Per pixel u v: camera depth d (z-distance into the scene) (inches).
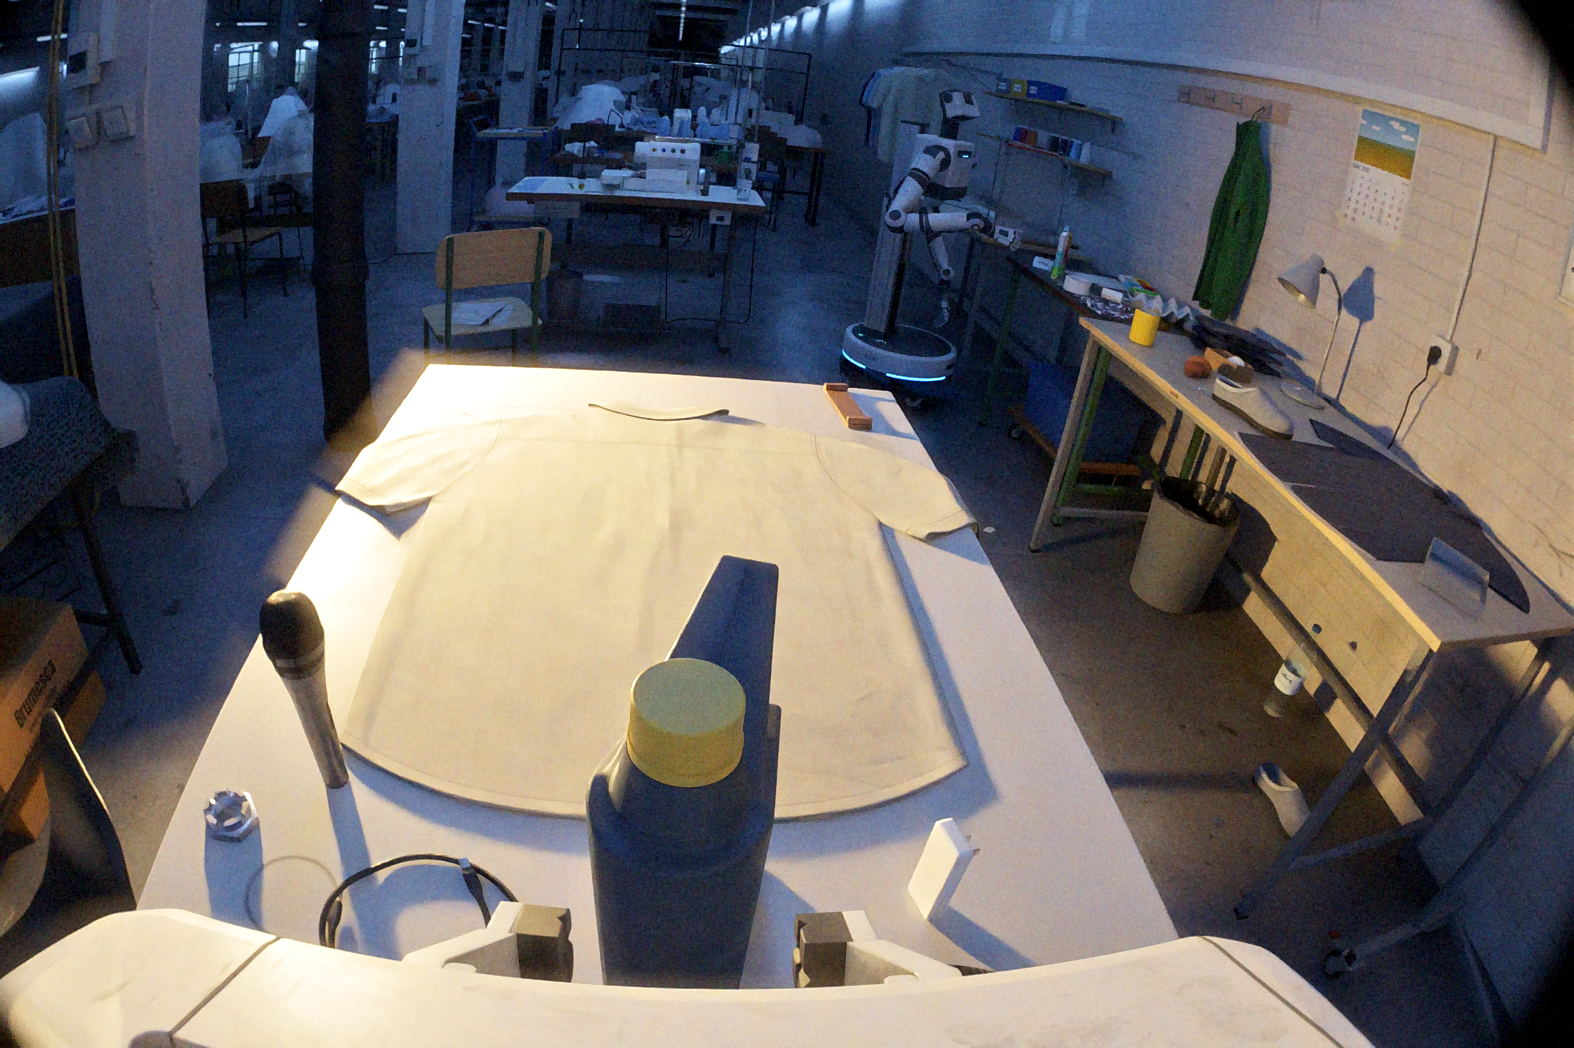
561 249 155.87
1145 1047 3.36
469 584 32.11
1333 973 49.31
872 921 21.27
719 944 14.08
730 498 40.66
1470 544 53.74
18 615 51.71
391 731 24.68
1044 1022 3.78
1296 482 57.92
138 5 56.45
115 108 60.29
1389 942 47.31
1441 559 49.75
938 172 125.65
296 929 17.72
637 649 30.10
